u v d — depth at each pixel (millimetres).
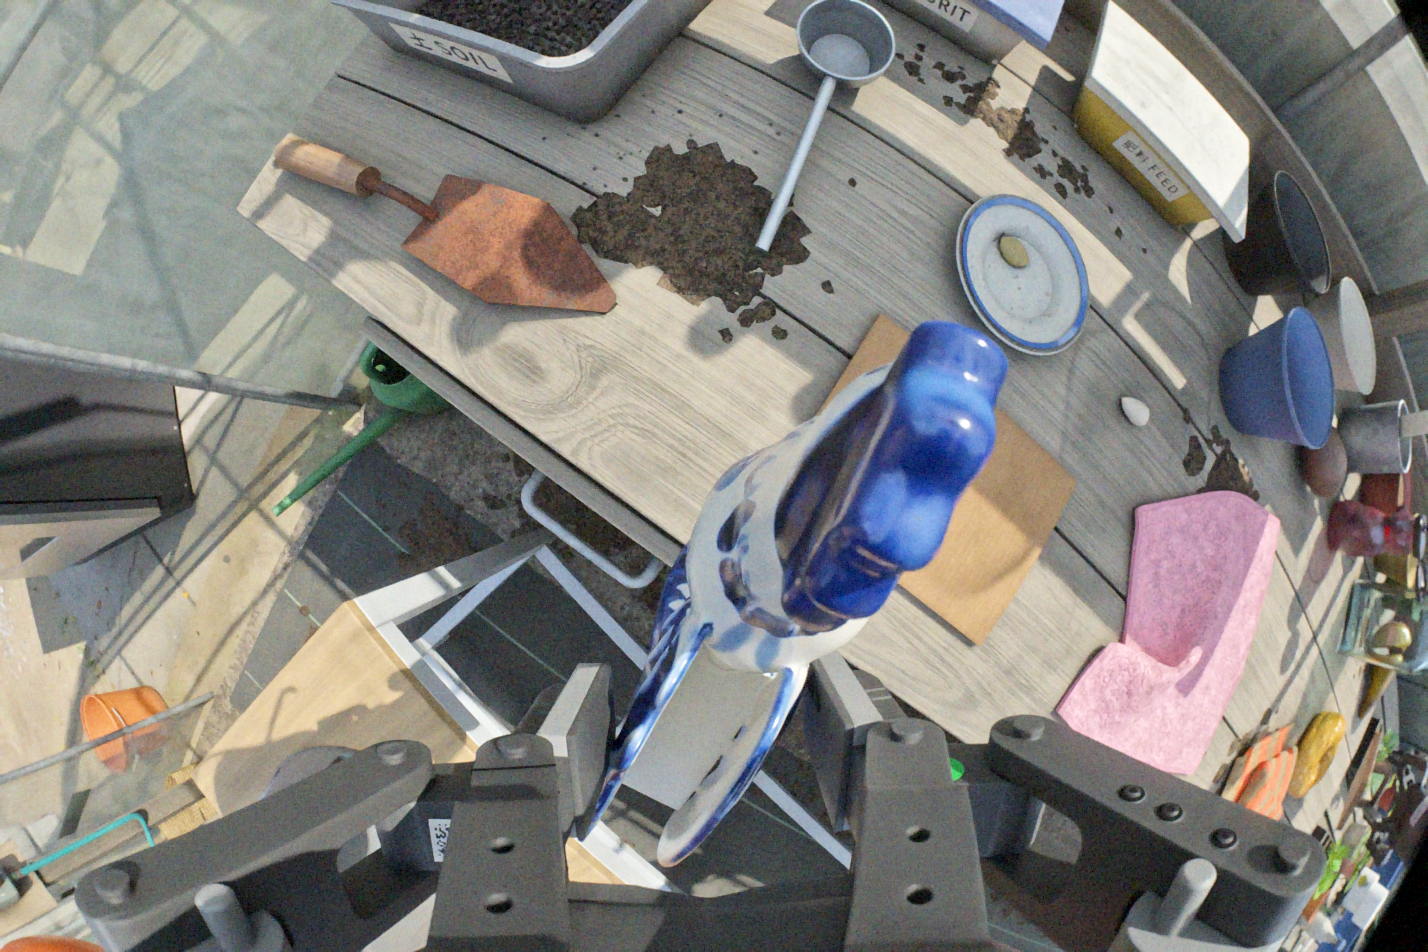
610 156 337
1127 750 250
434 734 413
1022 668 279
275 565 1272
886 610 299
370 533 1222
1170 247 260
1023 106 286
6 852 475
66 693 1487
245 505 1294
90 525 966
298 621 1254
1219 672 233
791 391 314
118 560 1401
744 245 319
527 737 81
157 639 1359
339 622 431
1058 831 899
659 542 357
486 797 64
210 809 1167
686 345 325
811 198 314
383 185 333
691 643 97
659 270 329
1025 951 864
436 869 69
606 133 338
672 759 137
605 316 333
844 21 284
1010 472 283
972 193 295
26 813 1670
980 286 282
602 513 364
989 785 55
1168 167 216
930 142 300
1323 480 182
